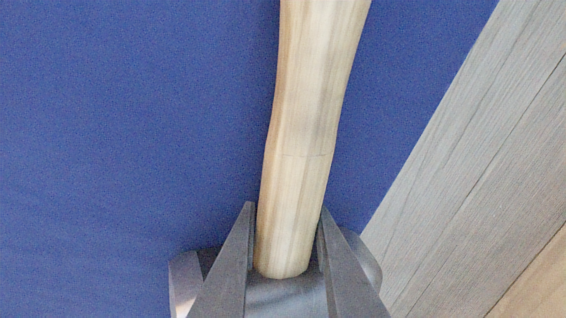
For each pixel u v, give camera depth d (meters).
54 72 0.124
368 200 0.215
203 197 0.172
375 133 0.189
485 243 0.294
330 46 0.121
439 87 0.188
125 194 0.157
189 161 0.160
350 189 0.204
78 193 0.149
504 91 0.208
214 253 0.180
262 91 0.154
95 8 0.118
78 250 0.164
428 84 0.184
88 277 0.173
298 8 0.115
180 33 0.131
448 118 0.203
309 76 0.125
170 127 0.148
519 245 0.318
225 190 0.175
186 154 0.157
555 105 0.231
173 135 0.151
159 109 0.143
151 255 0.180
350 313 0.131
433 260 0.279
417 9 0.159
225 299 0.133
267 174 0.149
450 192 0.241
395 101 0.182
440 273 0.294
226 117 0.155
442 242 0.270
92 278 0.175
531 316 0.336
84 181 0.148
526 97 0.217
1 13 0.111
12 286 0.162
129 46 0.127
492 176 0.248
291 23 0.119
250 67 0.147
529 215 0.296
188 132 0.152
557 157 0.264
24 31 0.115
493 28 0.181
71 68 0.125
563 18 0.194
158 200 0.165
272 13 0.139
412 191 0.226
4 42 0.115
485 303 0.359
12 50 0.116
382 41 0.162
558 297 0.320
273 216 0.155
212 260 0.176
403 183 0.219
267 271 0.169
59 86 0.126
